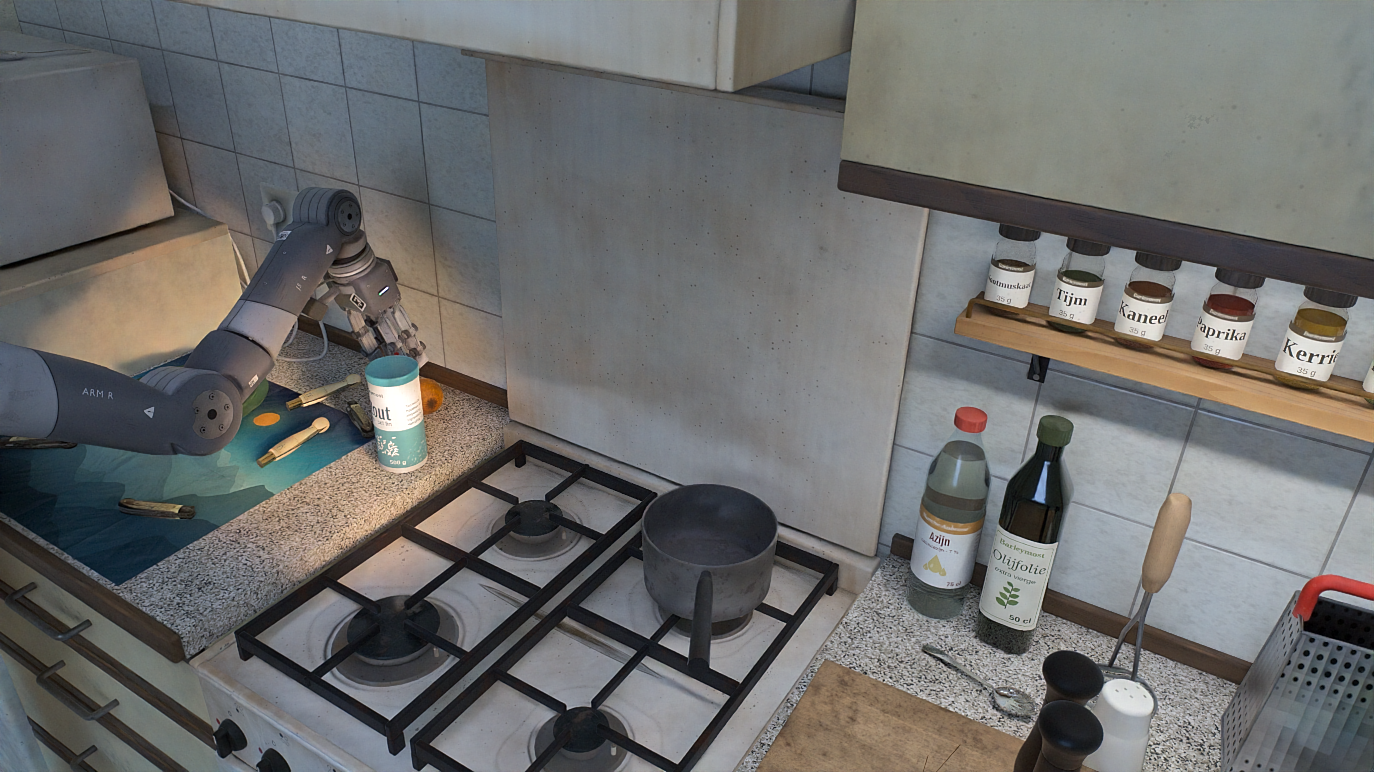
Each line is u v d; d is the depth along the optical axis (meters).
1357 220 0.567
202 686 1.106
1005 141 0.655
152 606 1.110
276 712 1.027
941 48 0.653
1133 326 0.912
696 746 0.959
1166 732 0.992
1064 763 0.772
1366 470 0.912
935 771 0.917
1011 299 0.967
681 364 1.239
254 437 1.425
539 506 1.325
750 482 1.256
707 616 0.970
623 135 1.147
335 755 0.982
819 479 1.194
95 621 1.226
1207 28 0.569
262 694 1.056
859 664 1.062
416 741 0.956
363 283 1.279
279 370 1.606
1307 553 0.970
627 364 1.289
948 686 1.038
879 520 1.174
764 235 1.098
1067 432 0.965
